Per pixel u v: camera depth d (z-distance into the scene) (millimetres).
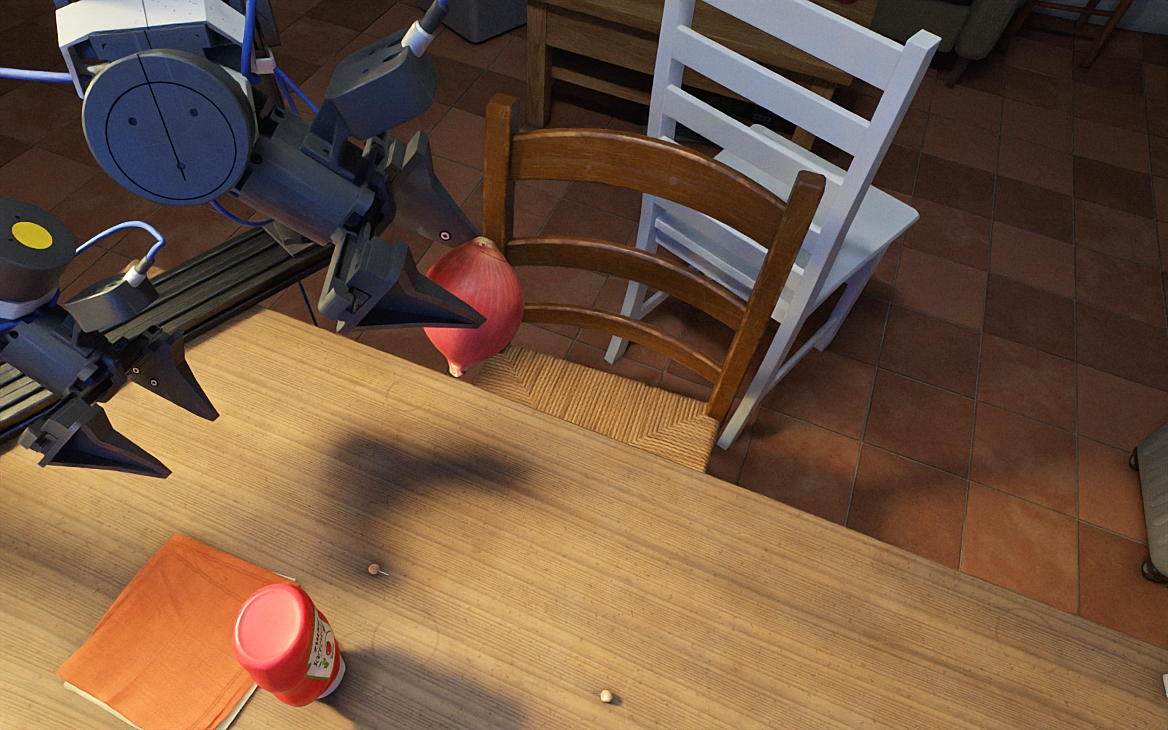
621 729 626
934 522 1598
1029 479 1681
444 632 662
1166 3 2877
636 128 2364
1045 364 1889
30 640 635
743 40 1851
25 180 2026
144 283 540
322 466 752
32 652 629
